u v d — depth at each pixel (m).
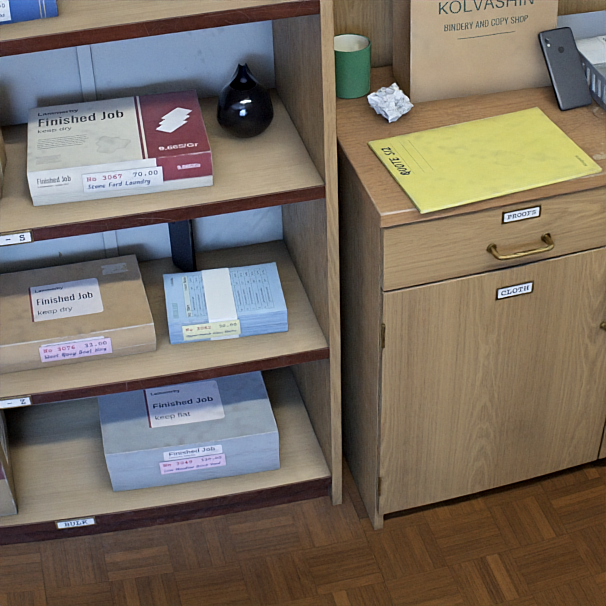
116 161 1.803
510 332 1.919
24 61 2.015
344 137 1.947
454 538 2.070
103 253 2.222
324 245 1.907
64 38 1.631
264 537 2.107
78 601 1.959
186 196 1.823
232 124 1.941
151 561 2.055
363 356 2.007
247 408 2.177
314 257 2.005
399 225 1.763
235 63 2.106
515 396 1.995
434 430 1.986
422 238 1.784
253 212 2.254
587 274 1.901
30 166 1.800
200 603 1.955
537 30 2.021
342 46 2.099
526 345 1.942
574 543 2.022
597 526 2.055
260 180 1.856
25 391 1.903
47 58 2.022
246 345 2.002
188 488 2.123
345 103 2.055
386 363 1.885
